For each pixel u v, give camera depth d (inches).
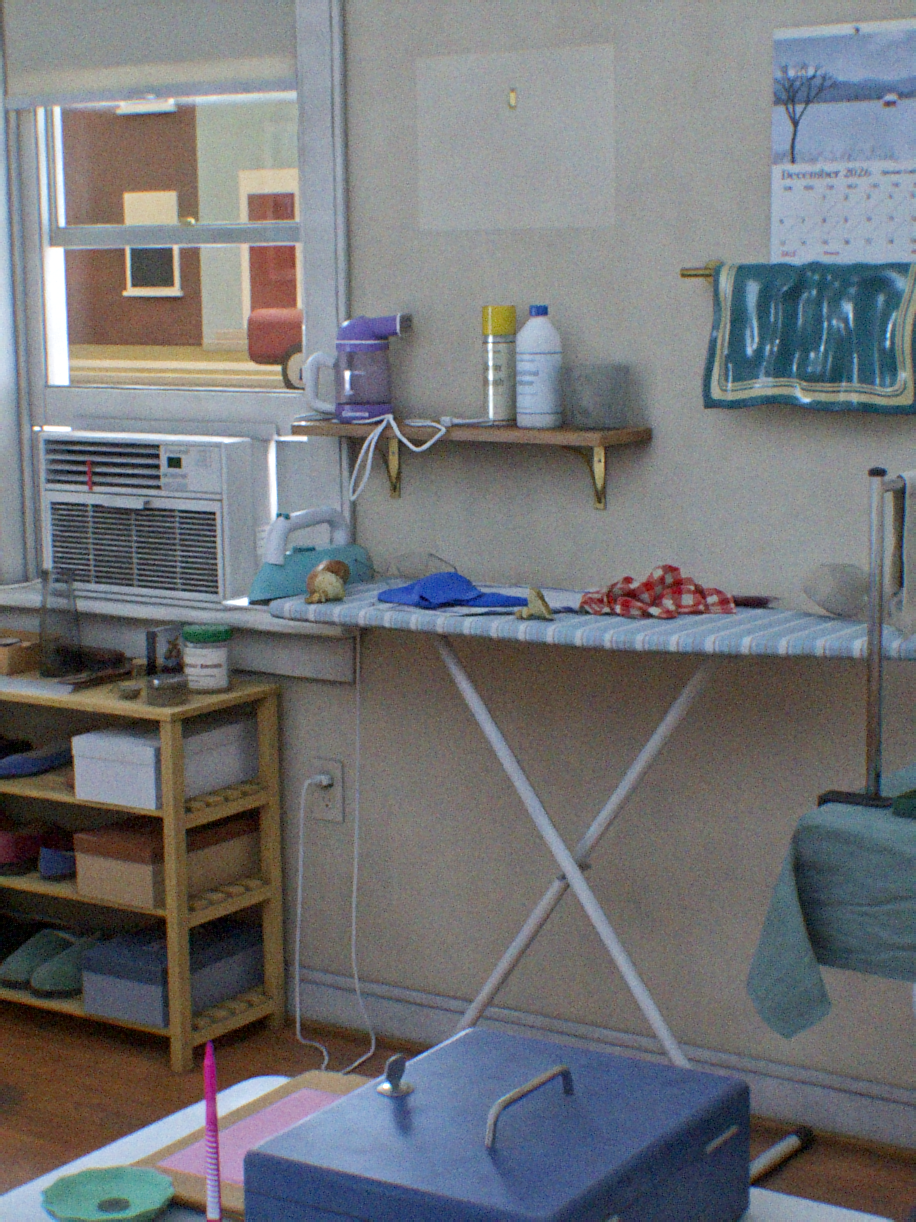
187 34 169.68
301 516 156.00
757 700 148.77
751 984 114.10
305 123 161.49
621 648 135.28
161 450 171.77
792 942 112.48
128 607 174.17
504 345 151.79
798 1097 150.25
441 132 156.44
